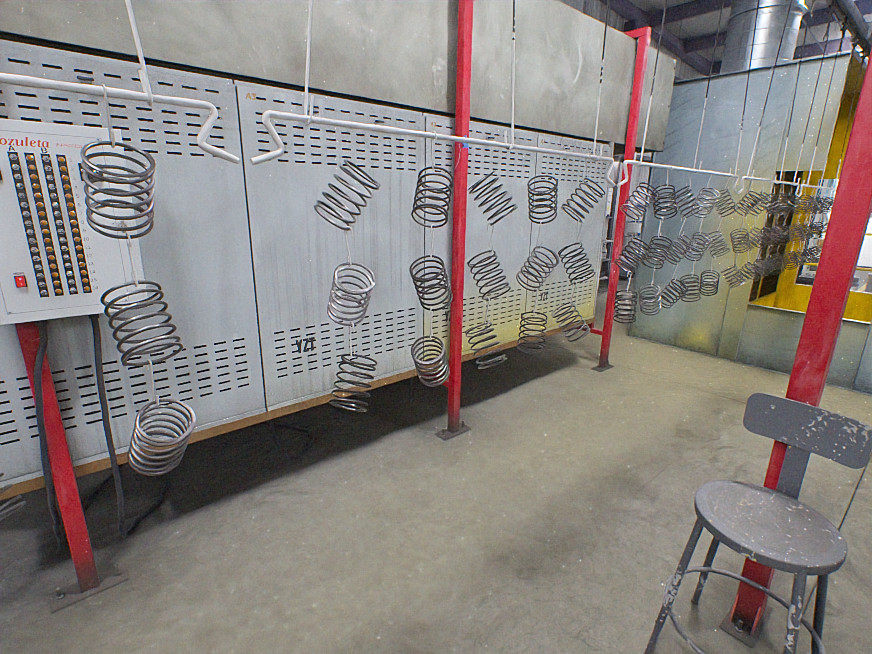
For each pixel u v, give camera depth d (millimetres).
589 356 4326
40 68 1344
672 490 2335
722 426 3015
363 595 1687
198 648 1479
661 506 2211
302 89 1892
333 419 3012
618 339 4875
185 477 2368
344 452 2626
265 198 1849
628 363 4157
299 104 1859
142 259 1616
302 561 1838
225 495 2232
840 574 1824
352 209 2118
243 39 1692
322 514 2111
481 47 2436
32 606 1618
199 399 1850
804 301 5104
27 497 2192
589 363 4139
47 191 1285
